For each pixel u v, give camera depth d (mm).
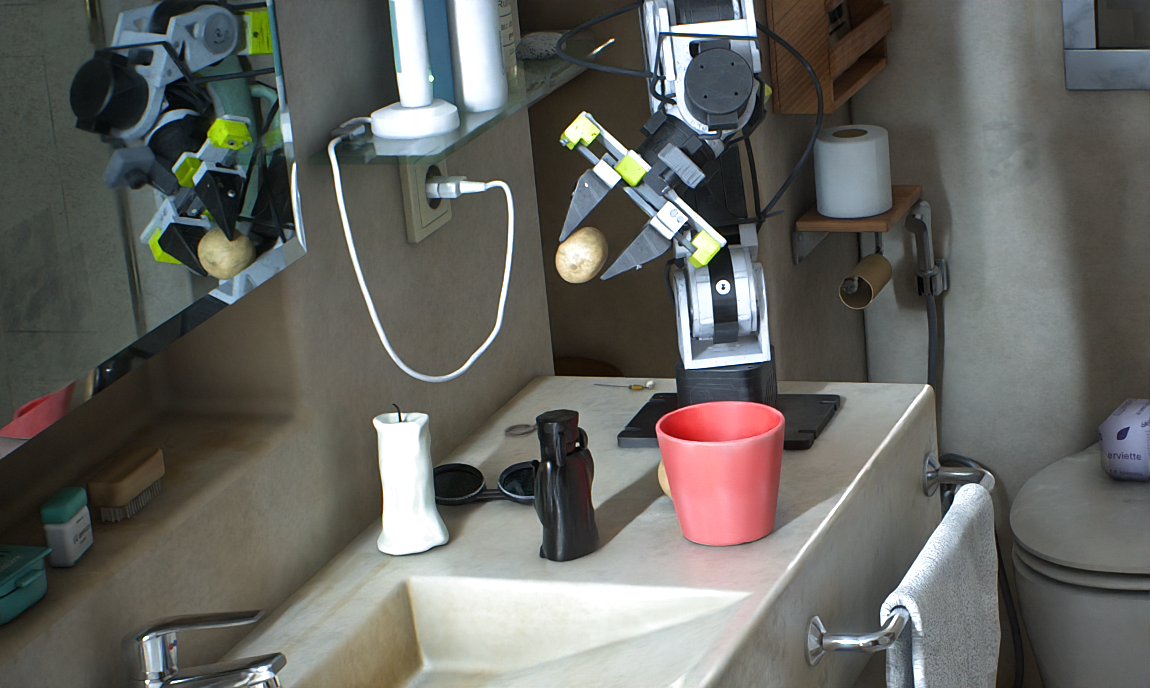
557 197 3810
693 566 2518
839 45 3717
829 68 3707
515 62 2738
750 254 2771
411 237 2718
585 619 2505
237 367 2548
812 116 3909
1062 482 3851
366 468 2653
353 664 2441
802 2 3685
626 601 2490
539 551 2575
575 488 2533
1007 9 3959
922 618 2588
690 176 2554
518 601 2519
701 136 2564
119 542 2287
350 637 2440
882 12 3899
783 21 3700
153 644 2199
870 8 3934
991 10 3965
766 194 3740
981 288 4106
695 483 2528
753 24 2597
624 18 3701
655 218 2602
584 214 2592
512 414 2921
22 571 2154
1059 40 3955
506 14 2715
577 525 2543
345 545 2618
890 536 2782
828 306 4009
